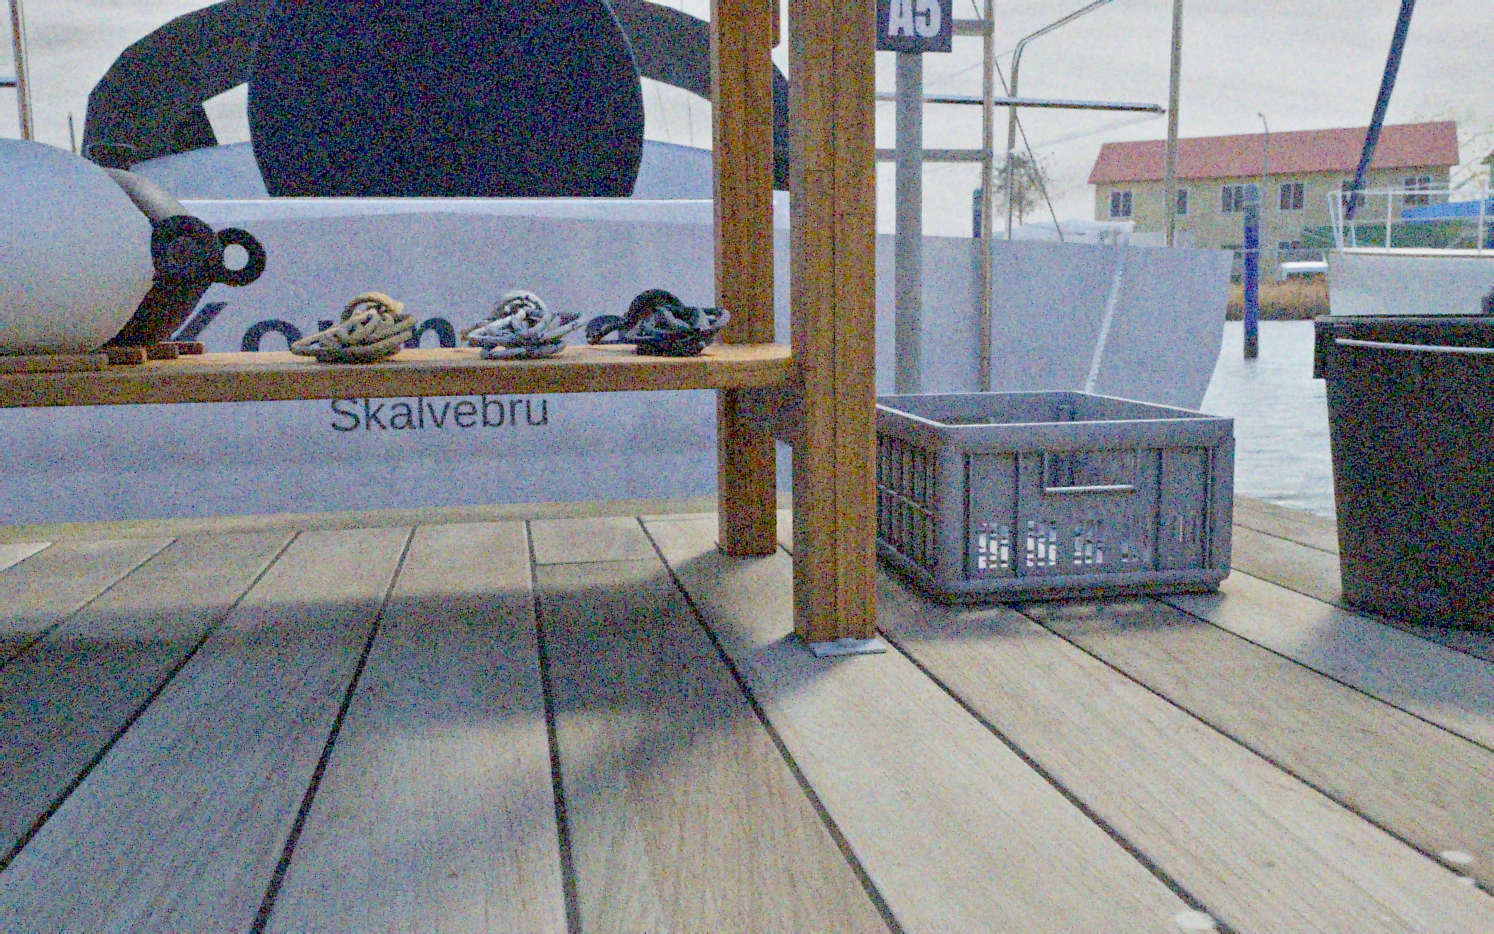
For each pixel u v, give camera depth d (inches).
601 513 69.73
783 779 30.67
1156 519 48.50
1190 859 25.99
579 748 33.00
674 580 53.19
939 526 47.19
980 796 29.42
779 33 58.45
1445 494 42.59
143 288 41.13
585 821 28.35
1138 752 32.12
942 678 38.69
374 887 25.25
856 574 42.17
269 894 25.27
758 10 54.65
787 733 33.89
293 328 96.45
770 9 54.75
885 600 48.67
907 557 51.61
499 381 39.95
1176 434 47.88
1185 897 24.61
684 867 25.98
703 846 26.96
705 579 52.76
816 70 39.77
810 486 41.48
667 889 25.01
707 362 41.12
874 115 40.31
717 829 27.82
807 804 29.14
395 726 34.88
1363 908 23.83
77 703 37.36
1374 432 44.14
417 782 30.77
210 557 58.97
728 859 26.32
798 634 43.61
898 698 36.71
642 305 49.17
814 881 25.27
